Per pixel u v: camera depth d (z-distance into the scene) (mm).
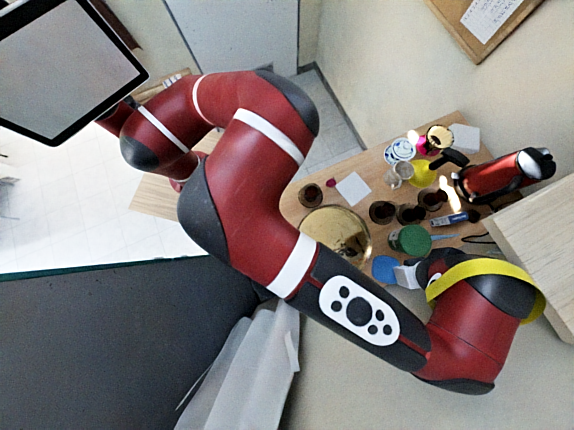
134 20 1130
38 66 297
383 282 675
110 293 431
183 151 486
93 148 1811
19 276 309
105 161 1783
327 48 1662
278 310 756
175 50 1352
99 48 333
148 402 409
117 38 341
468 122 888
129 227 1650
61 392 296
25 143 1818
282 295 221
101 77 360
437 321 277
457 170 819
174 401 466
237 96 249
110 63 357
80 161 1781
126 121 425
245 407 364
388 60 1146
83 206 1688
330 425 310
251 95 203
